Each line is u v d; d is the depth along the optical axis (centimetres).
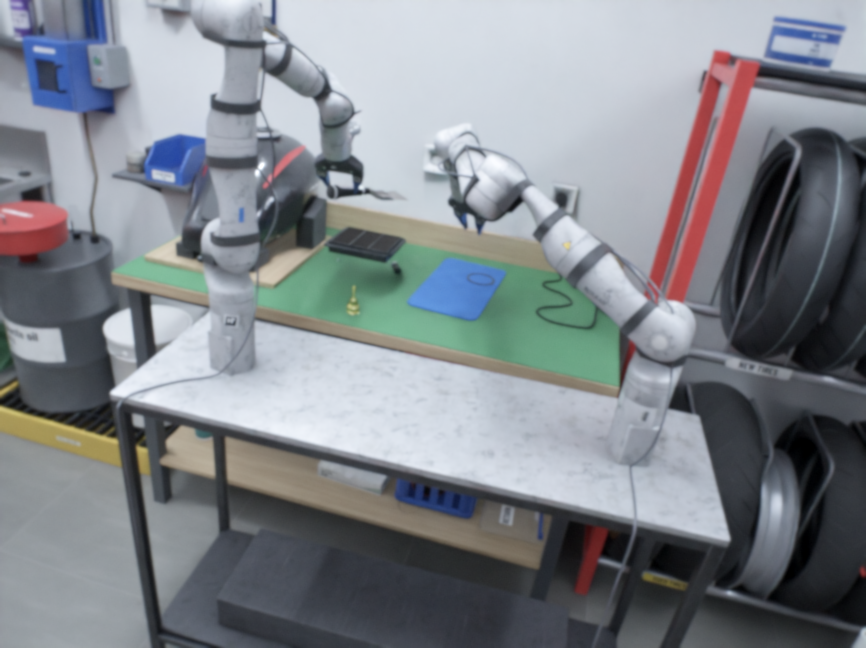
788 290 140.9
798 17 168.2
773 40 148.5
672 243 187.4
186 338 149.4
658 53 180.2
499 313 181.1
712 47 176.2
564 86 190.1
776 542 181.7
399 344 163.8
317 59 204.5
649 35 178.8
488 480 118.2
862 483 170.0
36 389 232.0
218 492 186.8
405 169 213.2
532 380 158.9
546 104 193.5
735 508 169.5
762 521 181.5
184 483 229.1
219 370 138.7
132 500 141.0
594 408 143.2
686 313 115.5
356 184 164.0
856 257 137.5
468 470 120.0
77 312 222.5
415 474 120.2
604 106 189.8
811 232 136.5
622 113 189.4
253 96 114.5
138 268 180.1
